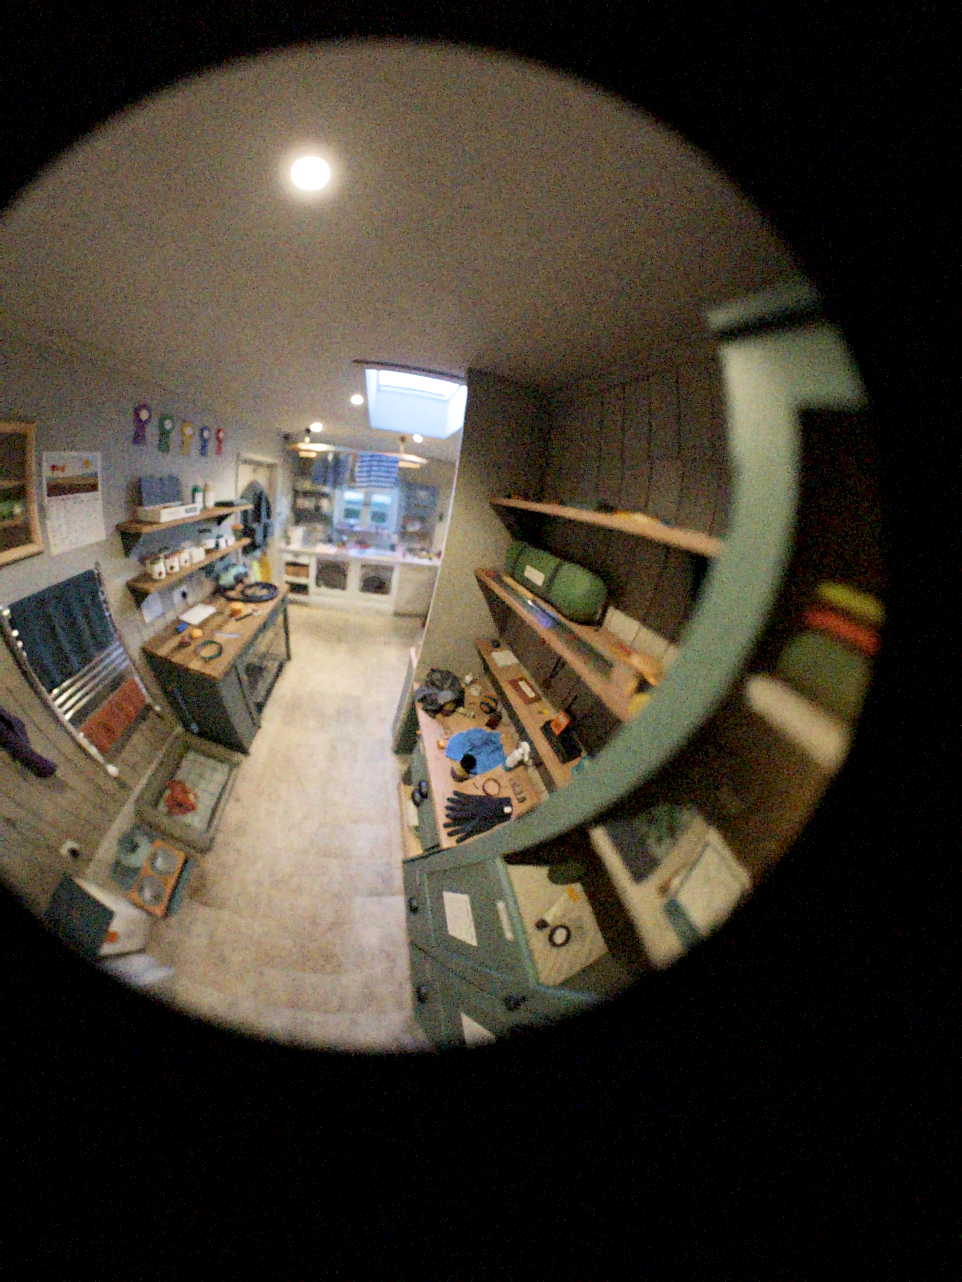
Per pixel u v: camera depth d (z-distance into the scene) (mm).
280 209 132
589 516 376
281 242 217
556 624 479
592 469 575
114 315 217
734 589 55
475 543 920
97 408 424
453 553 928
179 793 542
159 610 967
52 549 334
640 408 359
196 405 1043
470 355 651
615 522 308
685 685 80
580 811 114
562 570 557
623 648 364
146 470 802
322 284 372
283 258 265
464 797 478
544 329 398
